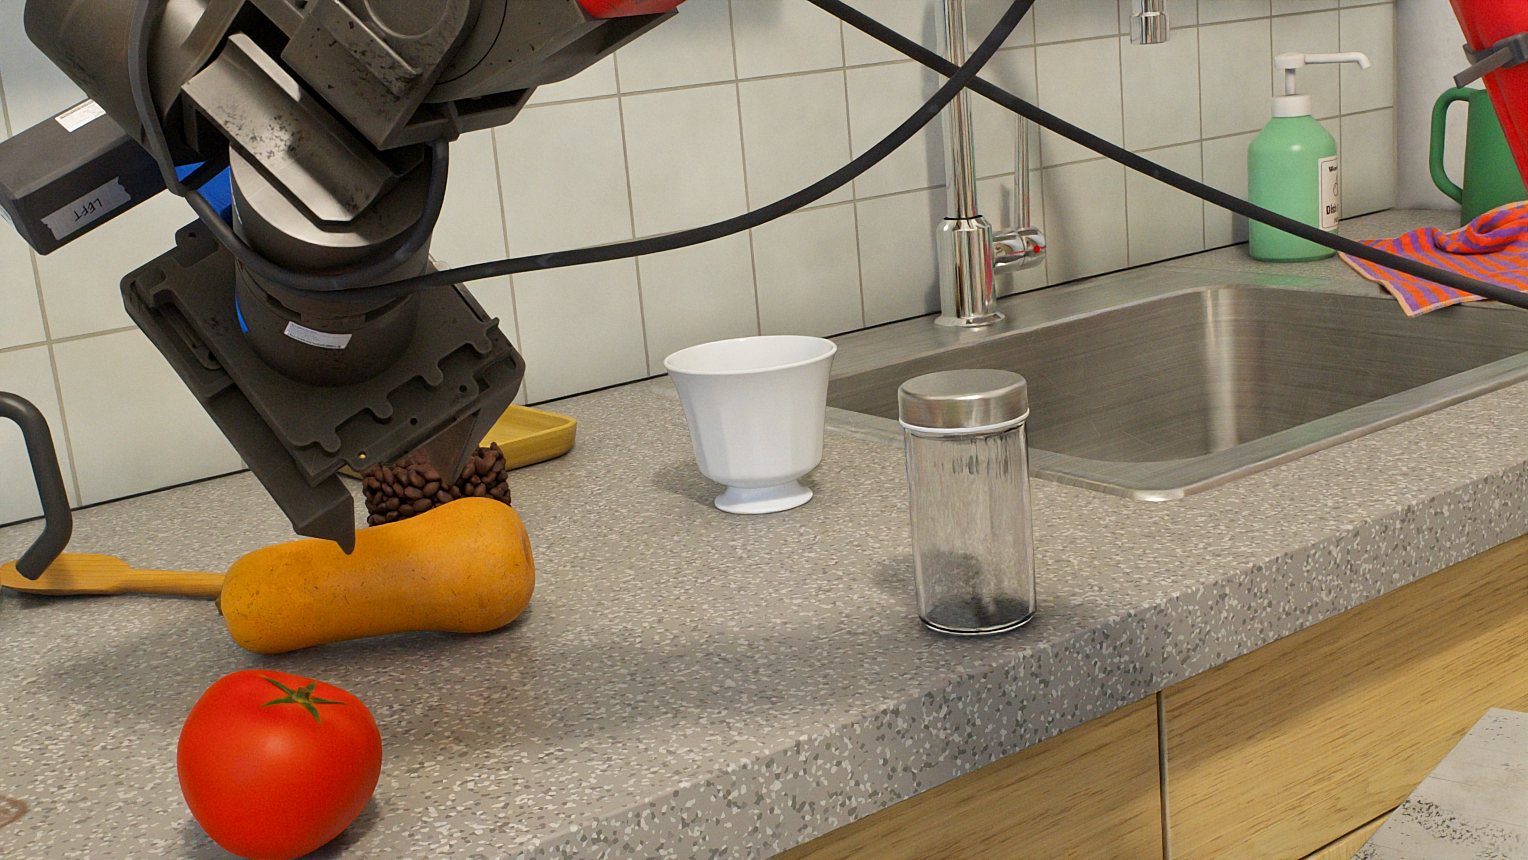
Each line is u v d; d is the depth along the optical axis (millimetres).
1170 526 832
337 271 490
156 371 1064
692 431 913
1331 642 880
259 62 476
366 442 571
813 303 1353
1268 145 1502
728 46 1274
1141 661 734
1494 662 972
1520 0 378
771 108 1304
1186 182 561
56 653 795
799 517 900
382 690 714
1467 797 657
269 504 1020
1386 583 831
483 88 453
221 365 580
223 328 566
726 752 625
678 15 1246
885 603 762
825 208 1347
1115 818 801
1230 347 1433
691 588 805
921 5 1375
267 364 565
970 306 1330
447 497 892
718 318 1303
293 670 746
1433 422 971
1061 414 1350
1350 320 1351
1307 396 1393
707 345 953
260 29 487
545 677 712
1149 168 560
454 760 639
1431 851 621
